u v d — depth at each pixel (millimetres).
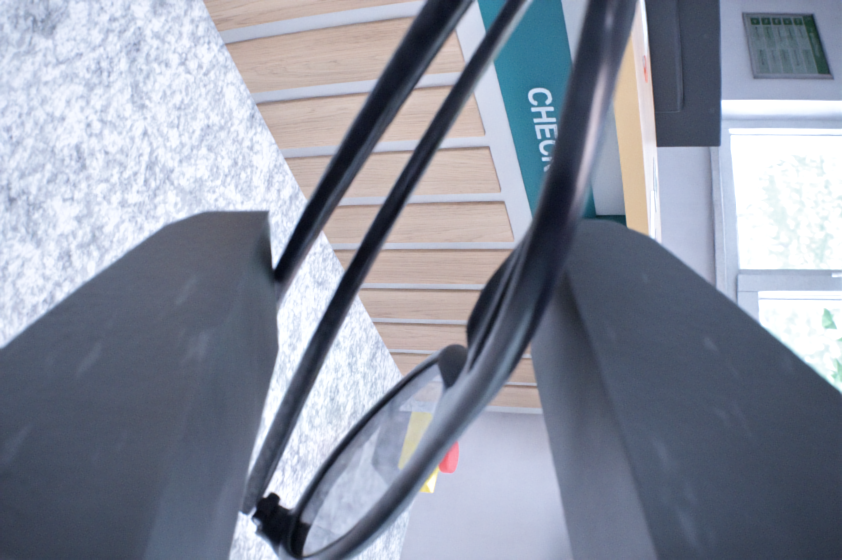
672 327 86
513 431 1867
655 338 84
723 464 66
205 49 504
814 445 68
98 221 411
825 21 2551
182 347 79
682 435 69
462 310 1528
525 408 1840
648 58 1073
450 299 1505
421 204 1298
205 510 74
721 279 1921
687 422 71
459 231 1328
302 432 648
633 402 74
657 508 61
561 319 99
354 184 1284
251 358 99
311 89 1138
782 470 65
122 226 431
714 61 1145
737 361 81
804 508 61
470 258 1384
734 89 2432
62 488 59
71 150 387
